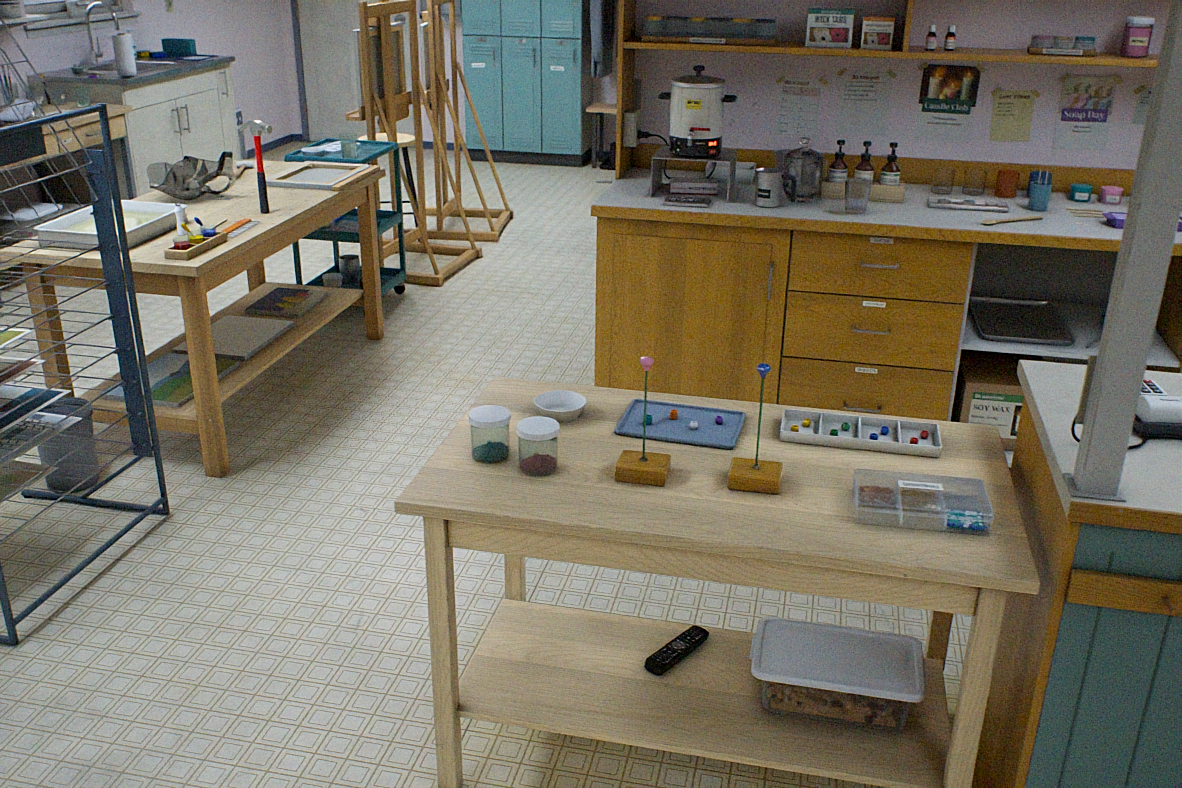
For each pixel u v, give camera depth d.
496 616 2.637
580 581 3.172
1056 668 1.938
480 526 2.127
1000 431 3.720
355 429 4.090
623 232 3.630
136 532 3.394
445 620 2.214
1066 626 1.903
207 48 7.874
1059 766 2.013
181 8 7.522
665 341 3.741
